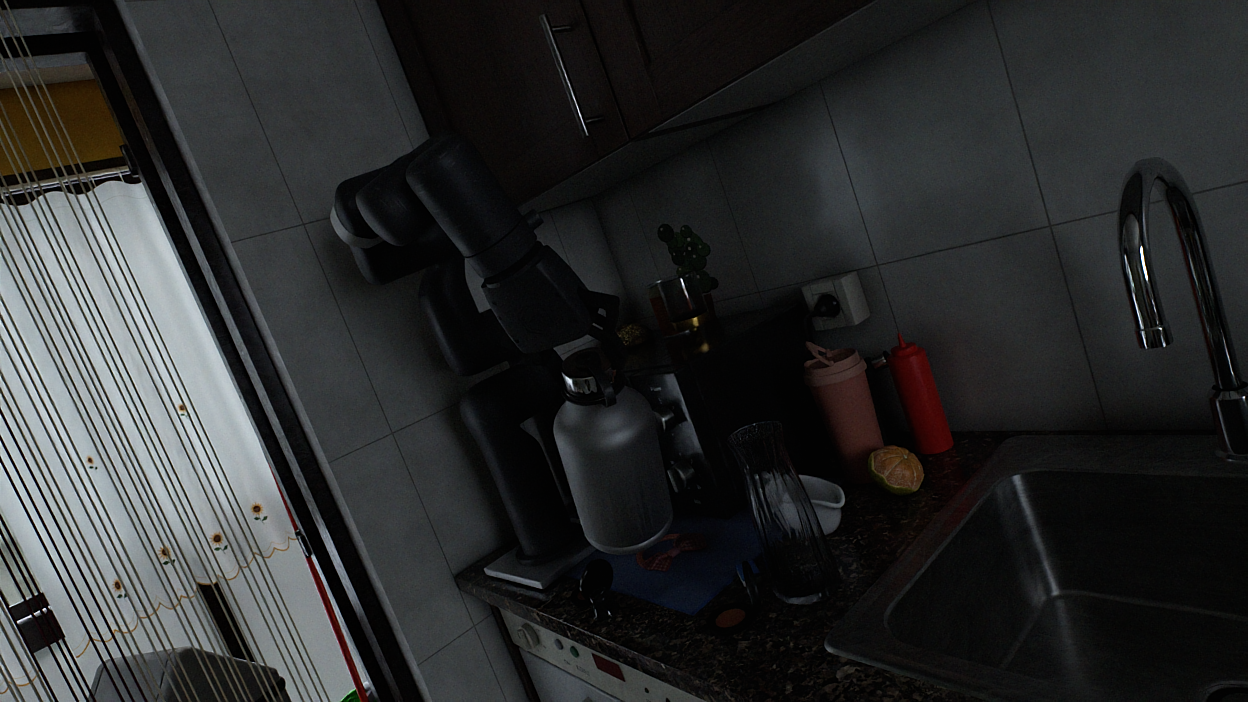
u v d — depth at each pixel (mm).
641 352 1260
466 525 1292
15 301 1889
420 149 719
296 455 1210
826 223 1122
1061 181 852
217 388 2142
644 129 895
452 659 1248
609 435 773
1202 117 734
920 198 992
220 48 1134
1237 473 725
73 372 1910
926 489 935
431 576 1242
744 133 1178
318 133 1212
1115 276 846
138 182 2188
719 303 1368
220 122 1122
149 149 1190
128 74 1126
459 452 1300
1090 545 858
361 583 1250
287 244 1161
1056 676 771
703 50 782
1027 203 890
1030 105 848
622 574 1011
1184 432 841
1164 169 654
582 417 781
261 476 2207
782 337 1136
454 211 660
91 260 1969
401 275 1066
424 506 1249
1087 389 916
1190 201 697
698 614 841
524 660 1274
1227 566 753
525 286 710
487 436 1106
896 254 1050
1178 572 792
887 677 628
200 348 2134
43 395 1925
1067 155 838
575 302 718
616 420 780
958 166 937
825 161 1083
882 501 947
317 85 1221
